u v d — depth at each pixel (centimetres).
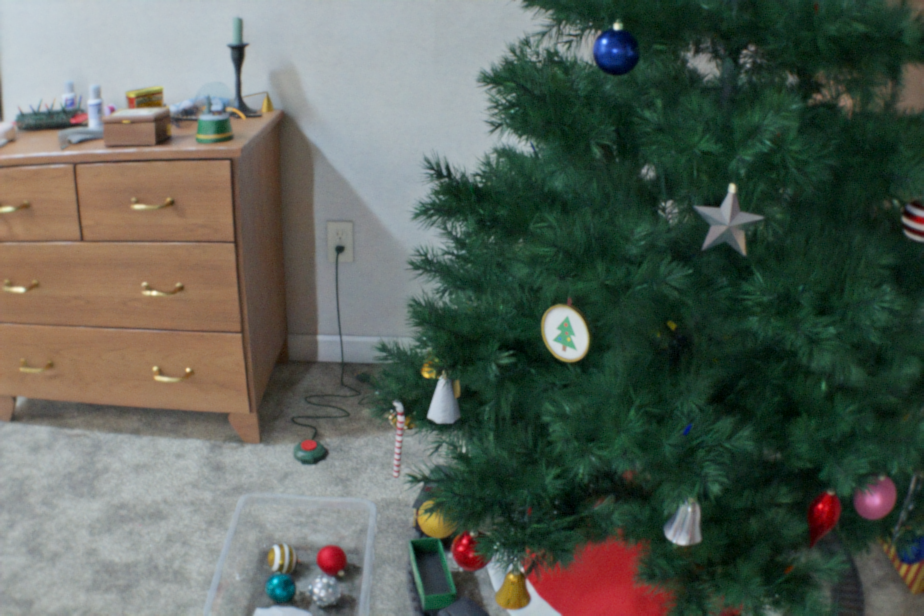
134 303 165.3
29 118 178.4
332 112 194.9
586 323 92.3
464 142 199.1
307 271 212.0
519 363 109.7
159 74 188.6
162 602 130.7
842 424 88.2
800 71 94.2
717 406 99.0
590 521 103.6
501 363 106.4
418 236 209.0
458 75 192.1
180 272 162.7
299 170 200.8
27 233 157.7
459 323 112.6
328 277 212.9
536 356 113.6
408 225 207.7
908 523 94.9
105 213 156.7
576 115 97.8
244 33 185.6
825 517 85.7
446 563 135.5
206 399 175.4
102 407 191.1
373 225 207.4
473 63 191.0
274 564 138.8
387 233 208.4
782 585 83.9
